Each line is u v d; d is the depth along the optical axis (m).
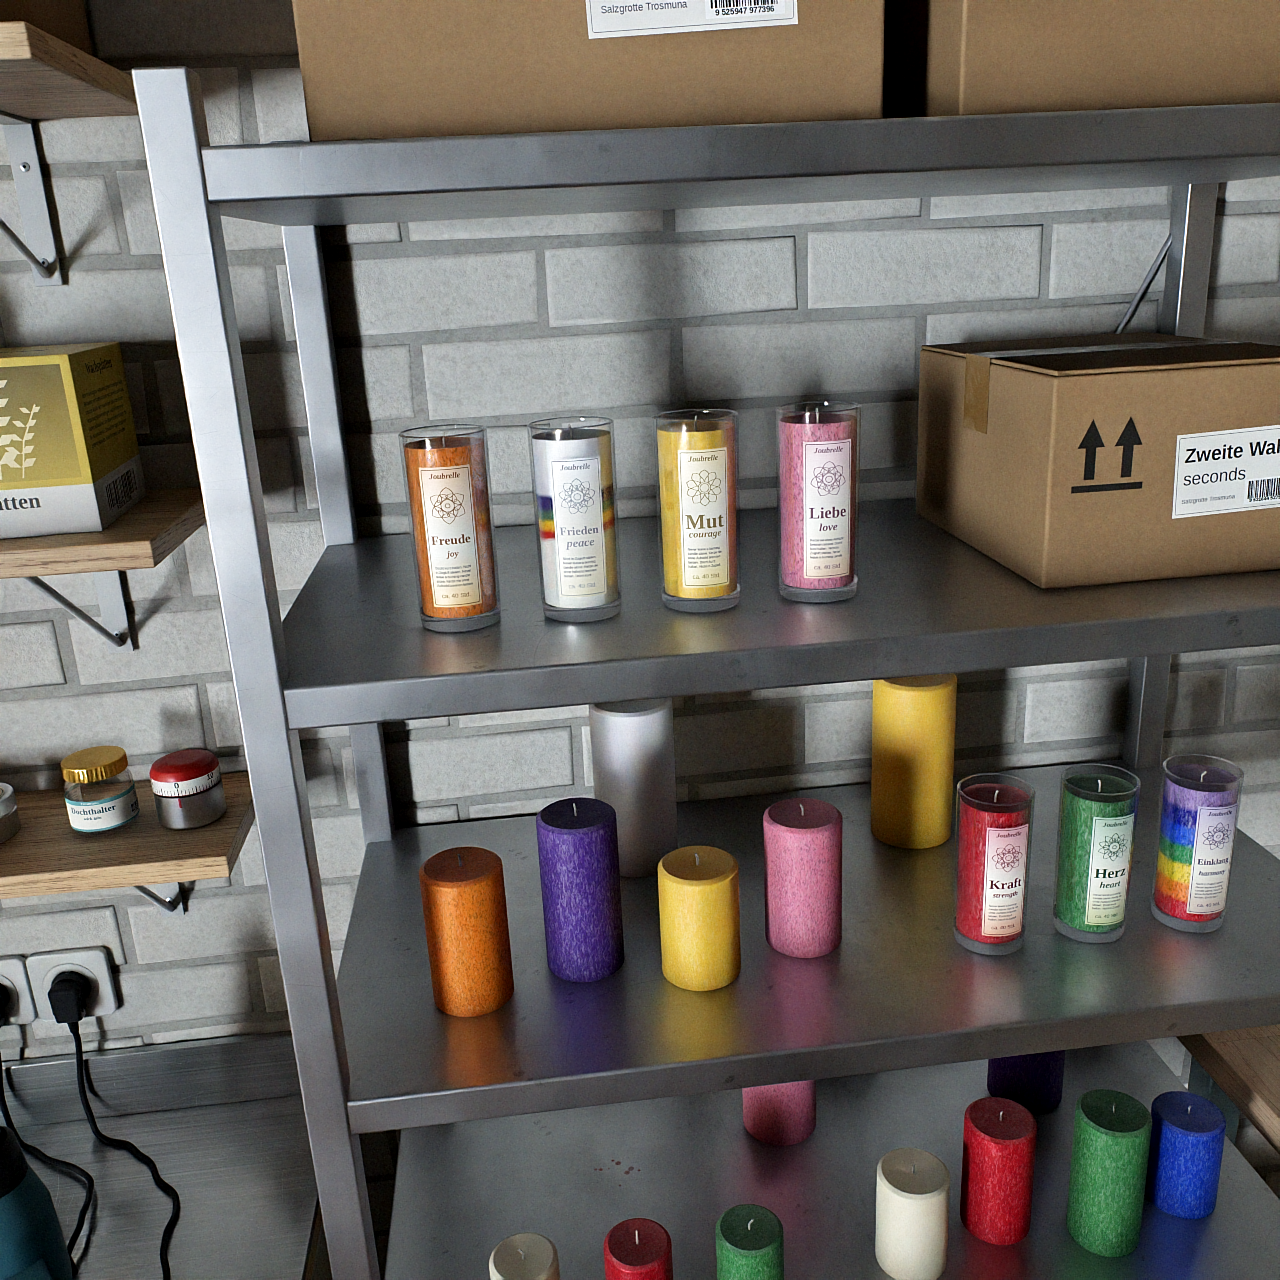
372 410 1.132
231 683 1.198
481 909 0.912
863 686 1.281
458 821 1.276
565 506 0.822
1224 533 0.875
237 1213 1.175
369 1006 0.957
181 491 1.108
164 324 1.087
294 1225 1.157
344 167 0.659
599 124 0.730
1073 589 0.871
